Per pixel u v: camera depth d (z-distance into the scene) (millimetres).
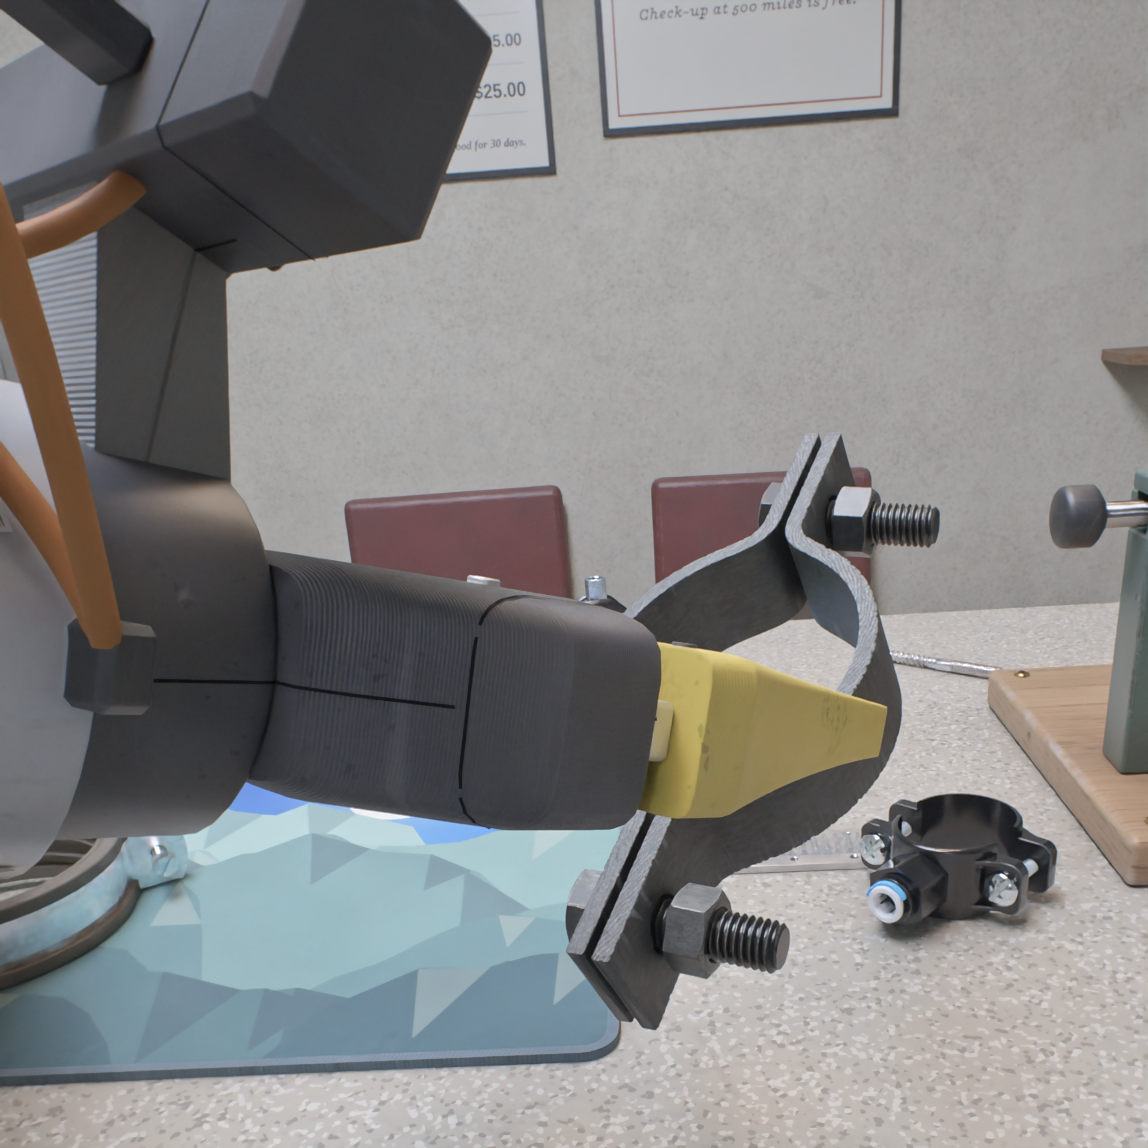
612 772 179
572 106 1975
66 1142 364
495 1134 355
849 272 2077
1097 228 2041
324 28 132
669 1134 350
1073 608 829
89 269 167
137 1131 367
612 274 2085
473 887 493
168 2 154
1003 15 1910
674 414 2186
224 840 552
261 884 508
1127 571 492
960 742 615
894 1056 377
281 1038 401
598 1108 363
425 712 173
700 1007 409
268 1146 356
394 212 144
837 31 1918
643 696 179
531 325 2123
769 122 1973
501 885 493
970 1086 361
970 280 2080
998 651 751
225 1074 389
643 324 2119
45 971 449
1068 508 465
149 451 177
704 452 2214
